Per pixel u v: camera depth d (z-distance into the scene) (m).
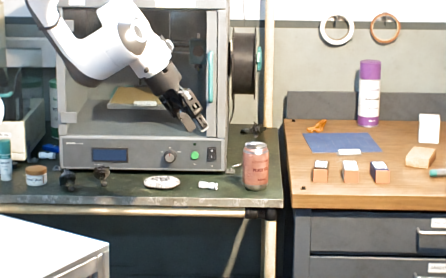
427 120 2.869
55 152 2.823
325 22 3.070
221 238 3.298
